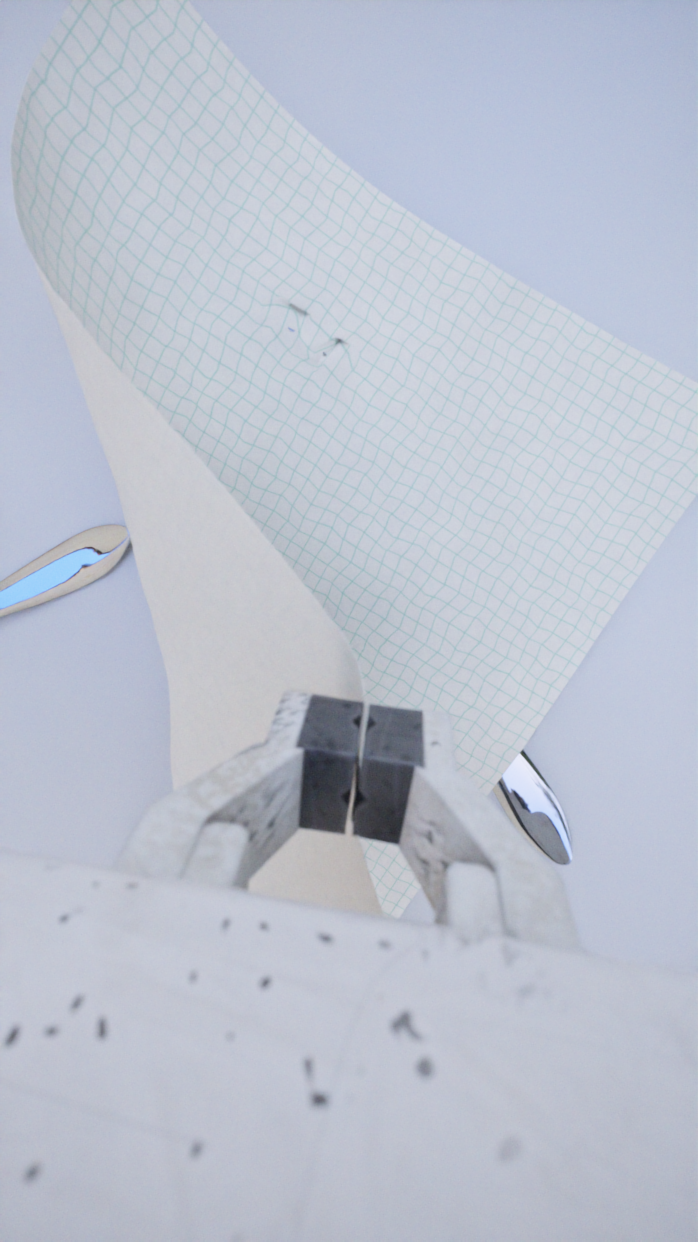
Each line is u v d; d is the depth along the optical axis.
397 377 0.163
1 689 0.204
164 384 0.156
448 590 0.168
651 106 0.155
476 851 0.066
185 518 0.114
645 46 0.153
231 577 0.114
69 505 0.191
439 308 0.163
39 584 0.192
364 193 0.159
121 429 0.113
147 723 0.198
